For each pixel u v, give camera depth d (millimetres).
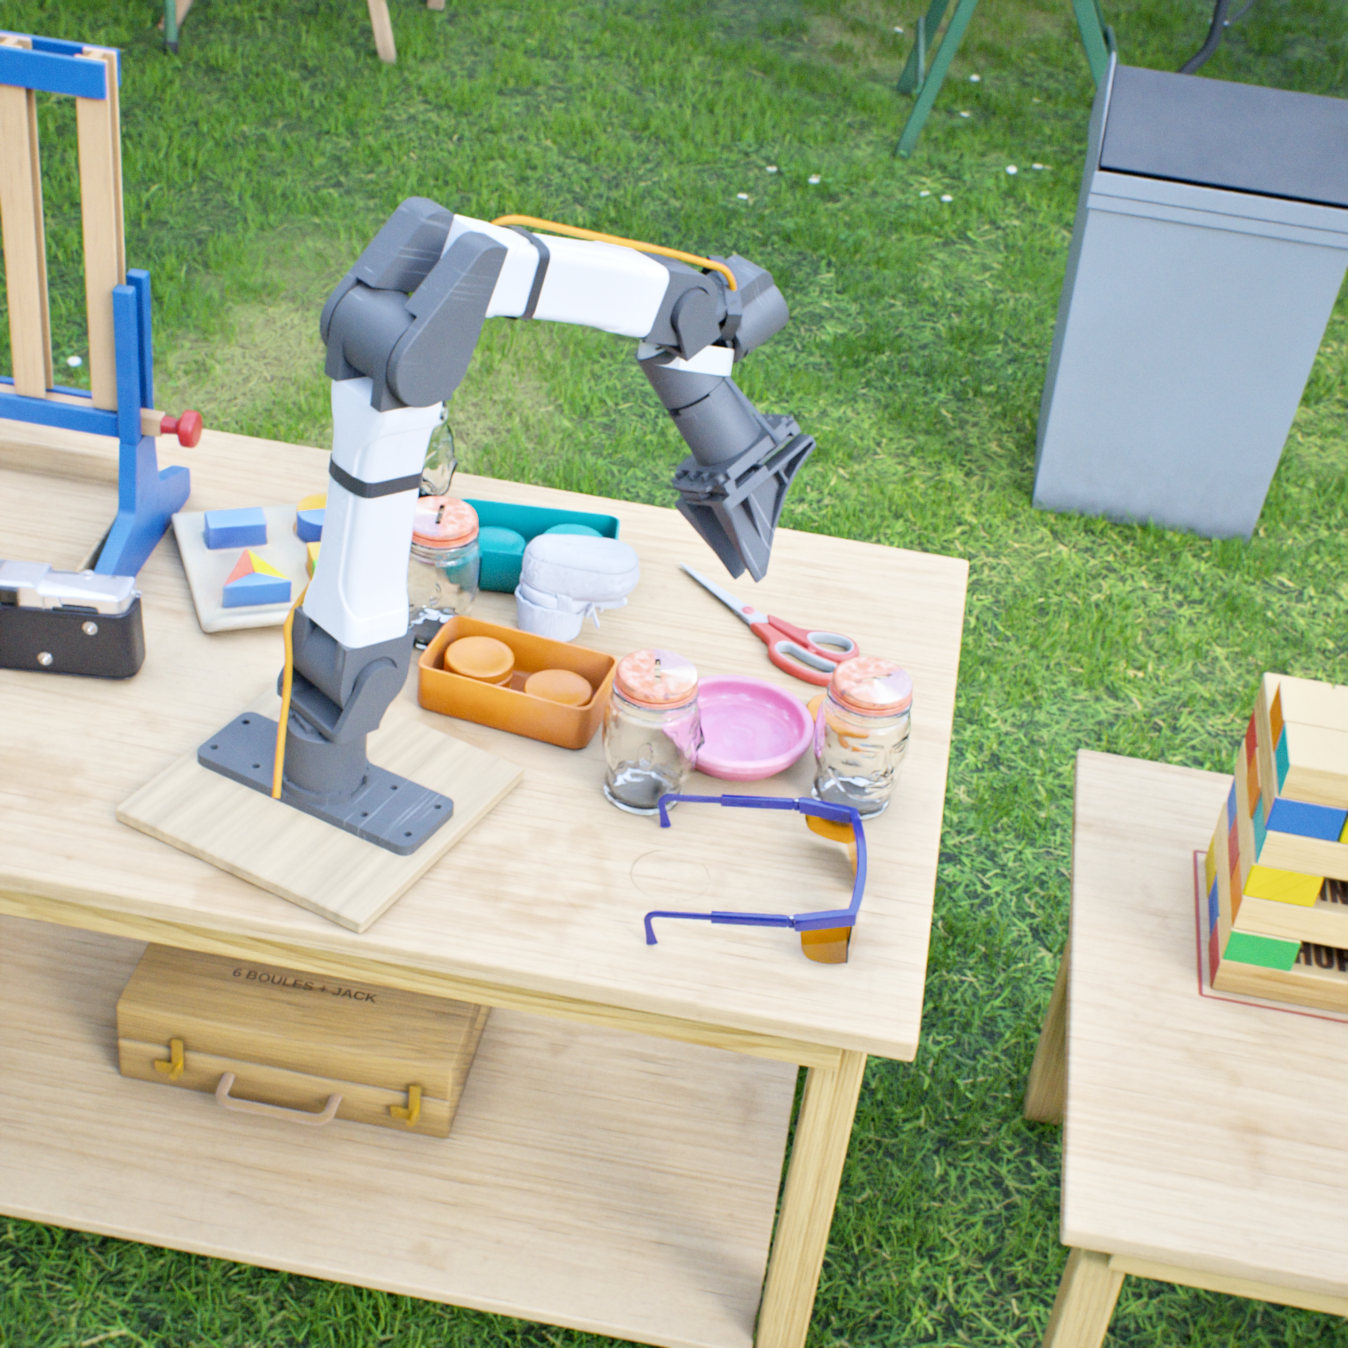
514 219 1620
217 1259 2137
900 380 3708
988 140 4586
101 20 4636
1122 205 3098
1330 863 1859
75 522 2036
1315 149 3090
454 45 4718
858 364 3734
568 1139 2090
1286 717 1861
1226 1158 1798
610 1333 1930
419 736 1822
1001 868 2720
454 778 1783
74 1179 1995
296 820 1723
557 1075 2154
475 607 2000
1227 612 3234
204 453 2165
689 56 4801
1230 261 3126
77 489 2080
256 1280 2122
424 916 1669
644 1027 1705
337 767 1711
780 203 4232
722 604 2043
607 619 2006
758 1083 2171
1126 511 3390
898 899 1738
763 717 1896
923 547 3294
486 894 1695
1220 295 3158
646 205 4165
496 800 1777
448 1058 2030
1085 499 3390
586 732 1837
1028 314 3904
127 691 1853
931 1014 2503
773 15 5057
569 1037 2196
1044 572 3272
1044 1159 2344
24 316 1882
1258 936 1914
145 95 4347
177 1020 2041
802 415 3579
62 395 1939
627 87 4624
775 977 1653
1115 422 3304
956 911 2648
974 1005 2522
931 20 4657
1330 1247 1733
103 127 1772
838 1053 1688
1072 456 3350
